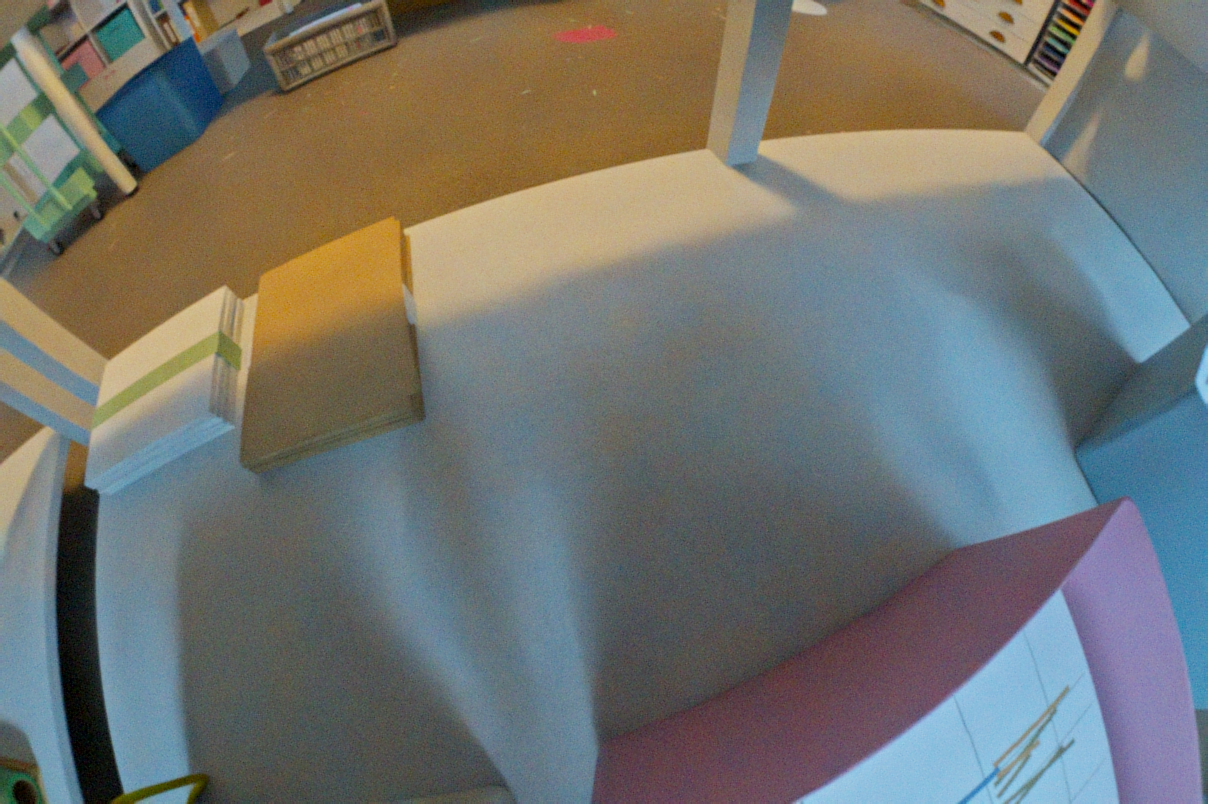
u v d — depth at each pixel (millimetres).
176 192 756
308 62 896
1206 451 138
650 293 360
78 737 227
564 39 921
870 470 285
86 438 346
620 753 183
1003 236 408
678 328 343
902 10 1379
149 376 300
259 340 319
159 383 296
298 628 242
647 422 308
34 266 780
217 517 276
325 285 343
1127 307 364
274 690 220
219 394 300
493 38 960
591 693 229
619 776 154
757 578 257
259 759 194
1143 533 111
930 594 198
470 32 1006
